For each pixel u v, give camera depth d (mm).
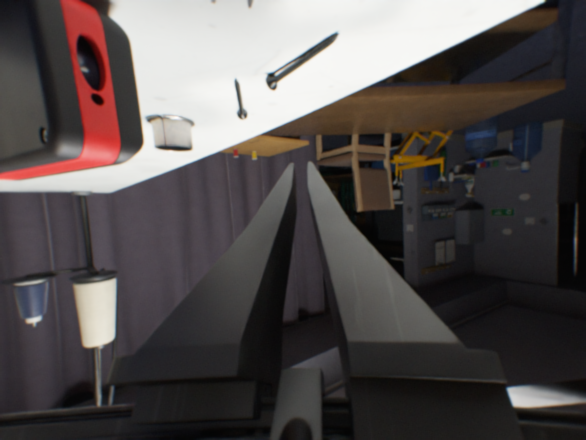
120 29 118
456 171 4234
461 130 4051
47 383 1831
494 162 4389
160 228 2177
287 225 106
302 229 2963
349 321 67
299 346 2523
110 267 1966
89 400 1994
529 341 3329
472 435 60
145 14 122
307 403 69
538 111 3471
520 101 1484
